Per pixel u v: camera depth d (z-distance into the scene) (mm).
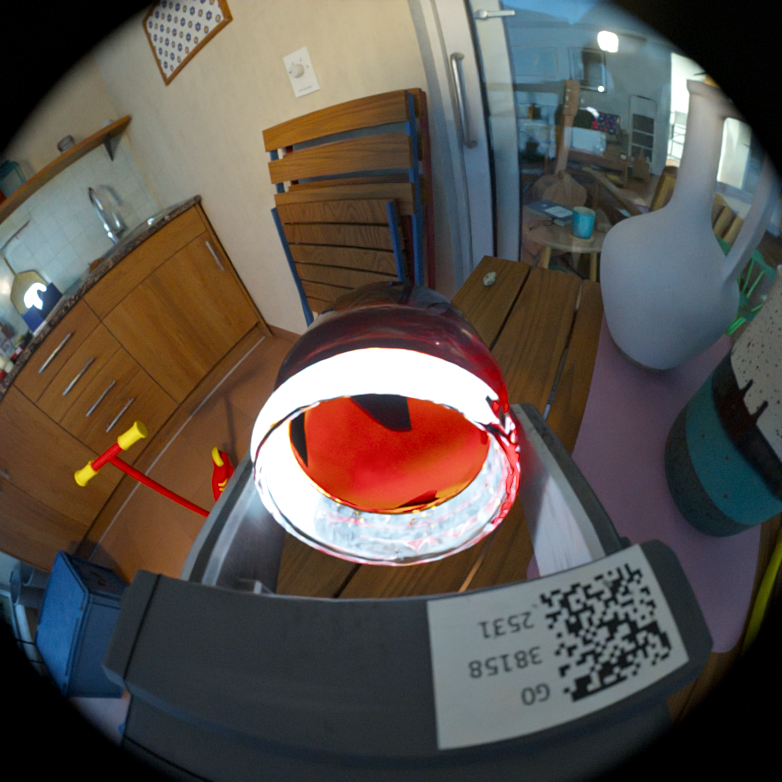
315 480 99
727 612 108
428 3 262
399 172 590
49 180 662
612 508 217
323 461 94
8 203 460
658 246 191
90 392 924
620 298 243
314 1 280
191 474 1253
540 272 441
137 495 1234
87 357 879
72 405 862
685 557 163
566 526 54
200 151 814
